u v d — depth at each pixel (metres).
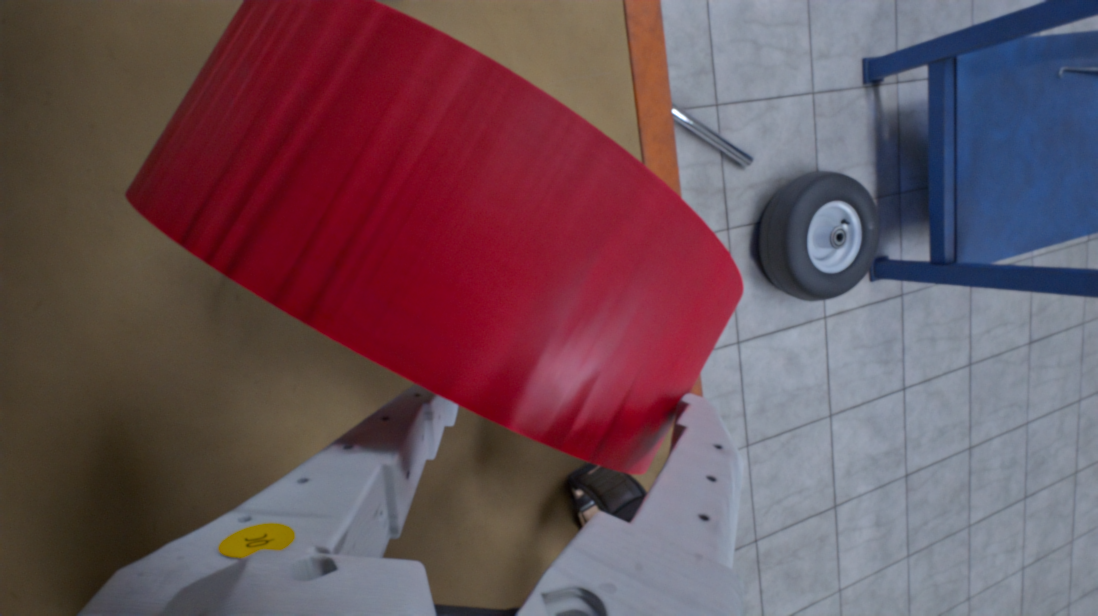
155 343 0.188
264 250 0.079
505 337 0.082
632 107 0.236
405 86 0.079
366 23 0.082
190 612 0.052
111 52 0.172
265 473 0.206
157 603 0.056
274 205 0.080
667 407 0.111
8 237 0.170
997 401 1.813
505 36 0.213
